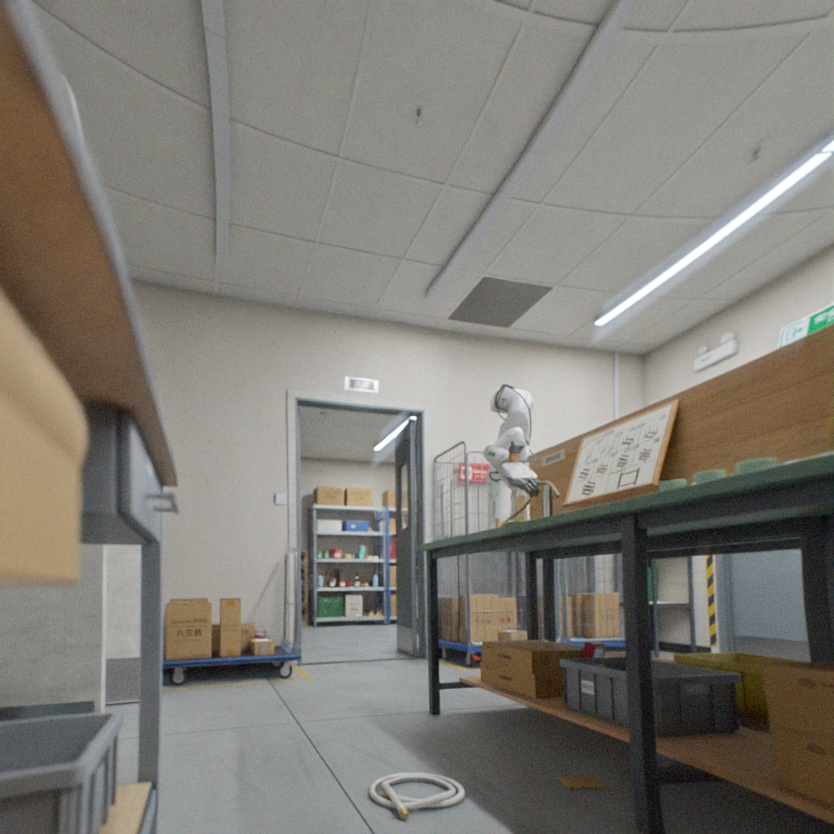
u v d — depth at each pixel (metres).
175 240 3.301
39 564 0.350
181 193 2.958
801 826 1.396
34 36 0.277
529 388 4.600
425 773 1.573
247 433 3.876
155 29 2.352
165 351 3.735
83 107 2.635
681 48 2.541
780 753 1.175
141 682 1.057
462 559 4.348
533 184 2.931
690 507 1.131
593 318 4.264
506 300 3.968
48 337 0.483
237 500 3.835
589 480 2.124
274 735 2.056
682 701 1.487
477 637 3.695
